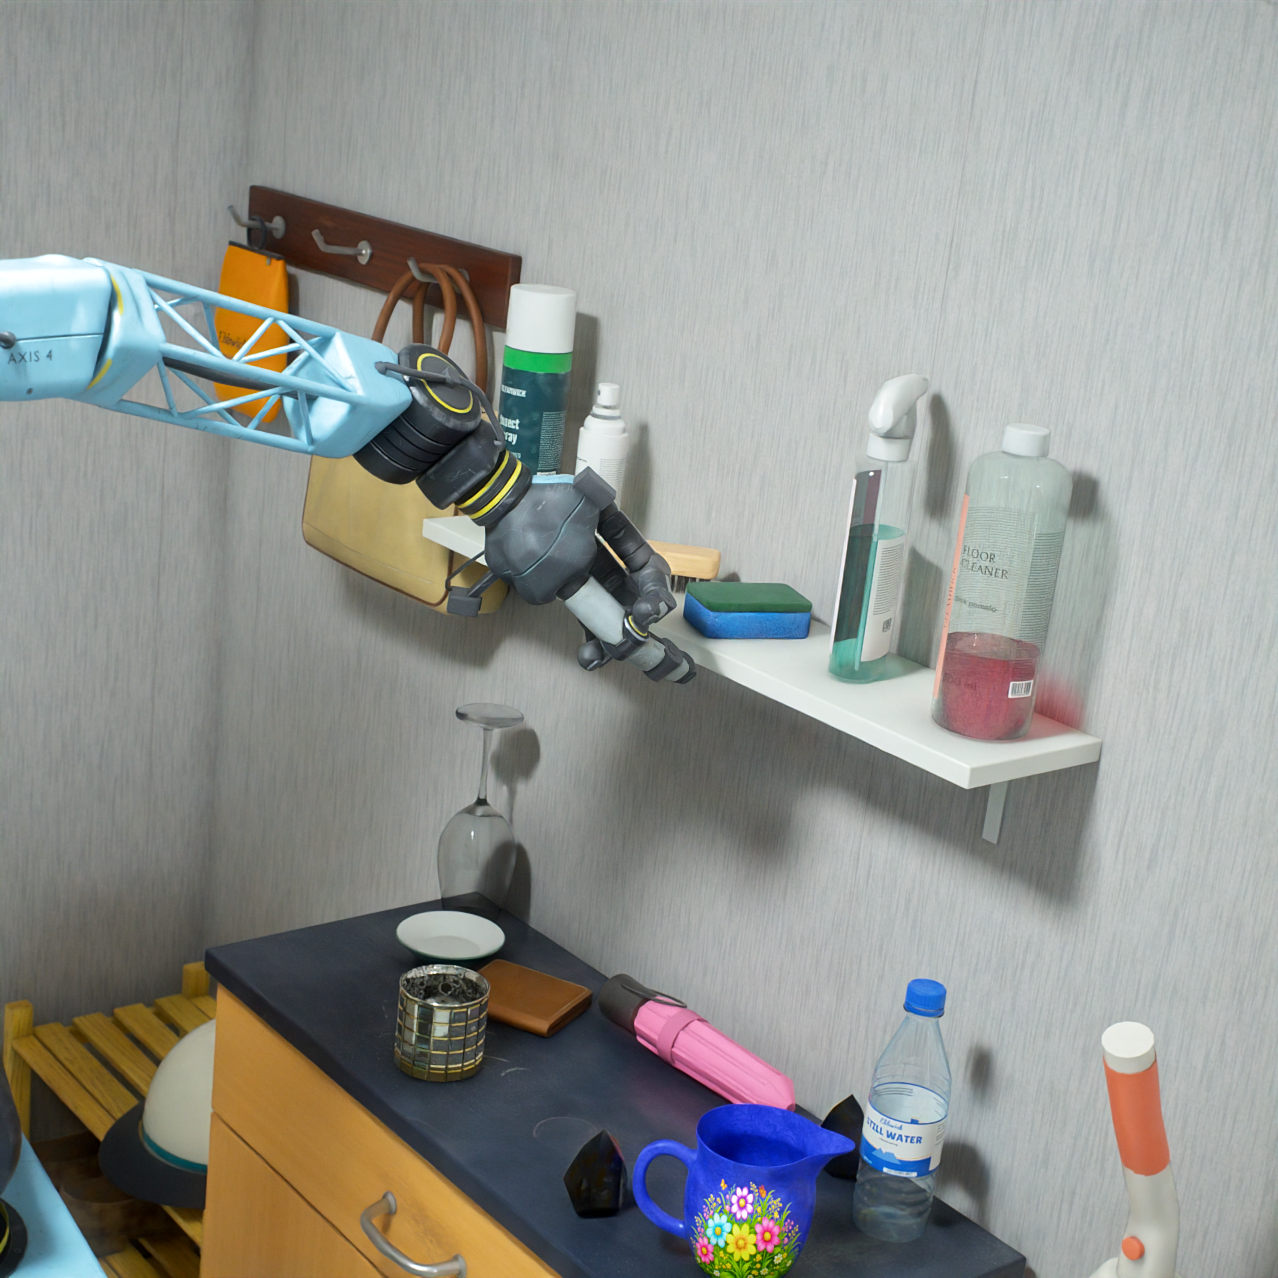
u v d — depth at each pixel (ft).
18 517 8.120
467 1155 5.712
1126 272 5.038
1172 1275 4.817
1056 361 5.231
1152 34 4.911
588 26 6.530
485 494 5.174
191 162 8.135
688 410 6.344
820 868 6.094
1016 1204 5.626
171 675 8.758
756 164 6.003
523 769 7.214
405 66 7.338
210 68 8.069
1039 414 5.290
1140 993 5.227
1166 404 4.987
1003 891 5.548
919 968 5.821
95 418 8.199
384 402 4.891
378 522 7.061
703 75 6.139
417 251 7.304
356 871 8.166
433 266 6.986
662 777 6.623
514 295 6.389
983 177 5.354
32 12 7.576
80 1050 8.544
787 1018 6.274
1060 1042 5.447
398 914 7.136
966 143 5.386
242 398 4.656
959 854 5.659
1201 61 4.815
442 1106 5.947
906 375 5.388
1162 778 5.107
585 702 6.898
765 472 6.105
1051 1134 5.504
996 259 5.348
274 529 8.396
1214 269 4.844
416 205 7.373
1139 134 4.968
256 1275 6.774
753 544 6.178
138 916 9.009
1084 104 5.084
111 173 7.944
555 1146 5.806
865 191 5.680
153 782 8.857
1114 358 5.091
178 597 8.669
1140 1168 4.651
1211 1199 5.121
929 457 5.597
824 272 5.833
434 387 5.042
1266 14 4.671
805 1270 5.359
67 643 8.412
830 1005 6.120
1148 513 5.059
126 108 7.905
